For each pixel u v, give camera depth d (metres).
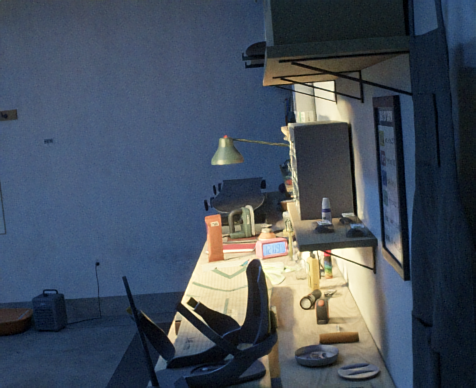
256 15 5.511
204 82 5.585
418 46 0.892
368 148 1.774
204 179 5.669
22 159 5.709
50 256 5.789
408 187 1.306
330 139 2.073
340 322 2.101
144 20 5.548
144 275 5.775
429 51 0.828
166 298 5.787
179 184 5.681
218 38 5.542
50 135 5.678
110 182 5.701
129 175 5.689
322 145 2.076
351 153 2.132
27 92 5.647
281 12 1.128
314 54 1.101
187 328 1.986
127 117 5.638
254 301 1.646
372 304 1.918
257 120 5.602
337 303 2.305
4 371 4.623
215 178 5.665
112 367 4.573
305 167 2.085
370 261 1.899
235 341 1.670
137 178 5.689
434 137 0.838
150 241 5.742
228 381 1.532
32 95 5.648
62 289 5.816
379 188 1.567
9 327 5.415
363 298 2.108
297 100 3.430
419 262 0.925
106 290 5.801
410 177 1.281
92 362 4.698
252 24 5.520
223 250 3.289
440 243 0.799
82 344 5.107
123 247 5.756
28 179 5.725
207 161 5.652
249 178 5.196
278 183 5.650
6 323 5.388
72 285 5.808
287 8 1.127
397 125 1.318
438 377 0.804
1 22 5.592
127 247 5.754
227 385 1.538
